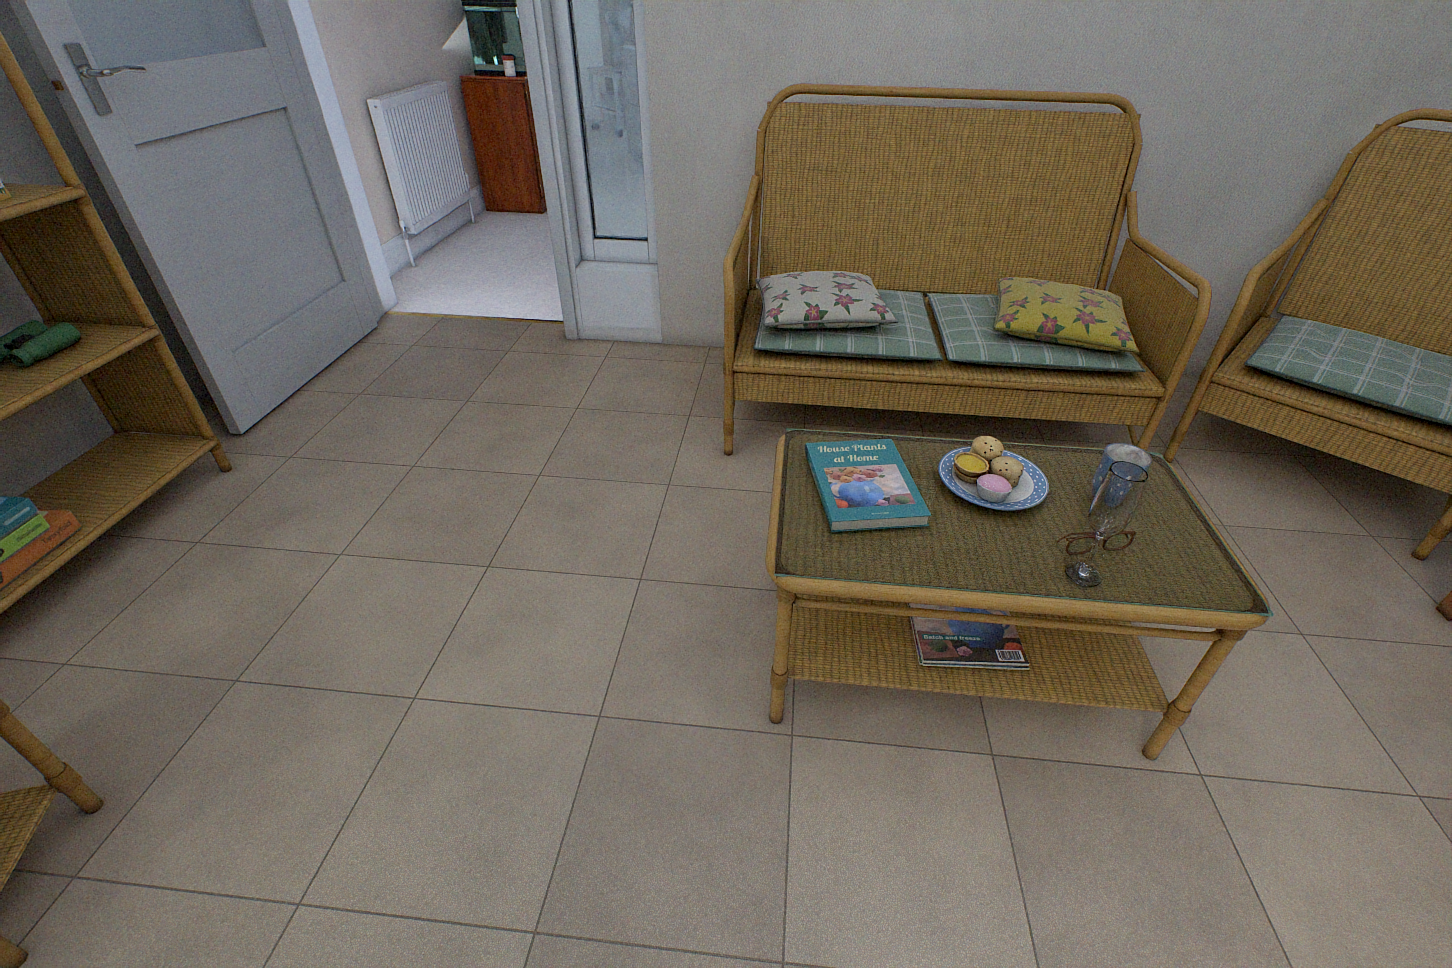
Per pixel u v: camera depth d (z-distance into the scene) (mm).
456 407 2394
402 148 3277
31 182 1802
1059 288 2060
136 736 1364
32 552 1566
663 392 2502
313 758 1333
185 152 1965
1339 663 1558
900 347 1974
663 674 1504
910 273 2373
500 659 1530
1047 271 2327
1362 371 1872
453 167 3760
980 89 2100
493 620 1620
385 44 3239
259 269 2264
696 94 2269
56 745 1346
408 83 3445
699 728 1399
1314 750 1381
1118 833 1241
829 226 2326
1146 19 2034
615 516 1934
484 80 3854
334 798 1270
